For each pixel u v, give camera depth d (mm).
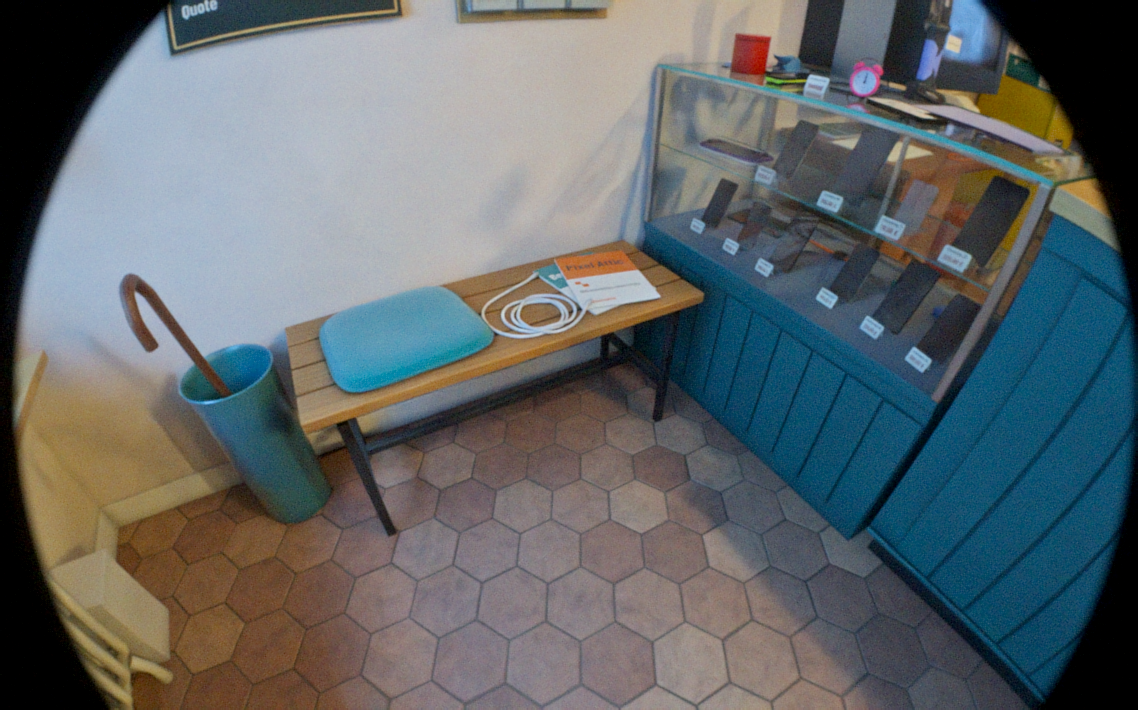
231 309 1091
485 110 1125
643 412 1599
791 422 1274
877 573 1160
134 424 1109
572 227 1444
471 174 1202
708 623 1079
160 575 1125
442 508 1312
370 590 1131
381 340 1055
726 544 1233
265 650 1008
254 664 982
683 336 1566
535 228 1384
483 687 974
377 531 1254
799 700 946
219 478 1312
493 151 1195
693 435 1521
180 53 747
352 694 951
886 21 1018
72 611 701
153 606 994
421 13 935
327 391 976
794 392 1231
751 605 1109
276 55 852
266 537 1229
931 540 994
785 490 1360
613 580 1159
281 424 1096
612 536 1250
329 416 927
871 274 1293
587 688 978
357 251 1171
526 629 1070
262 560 1180
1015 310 727
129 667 843
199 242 974
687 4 1195
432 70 1015
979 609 924
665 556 1208
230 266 1037
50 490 953
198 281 1017
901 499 1047
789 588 1139
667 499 1340
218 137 882
